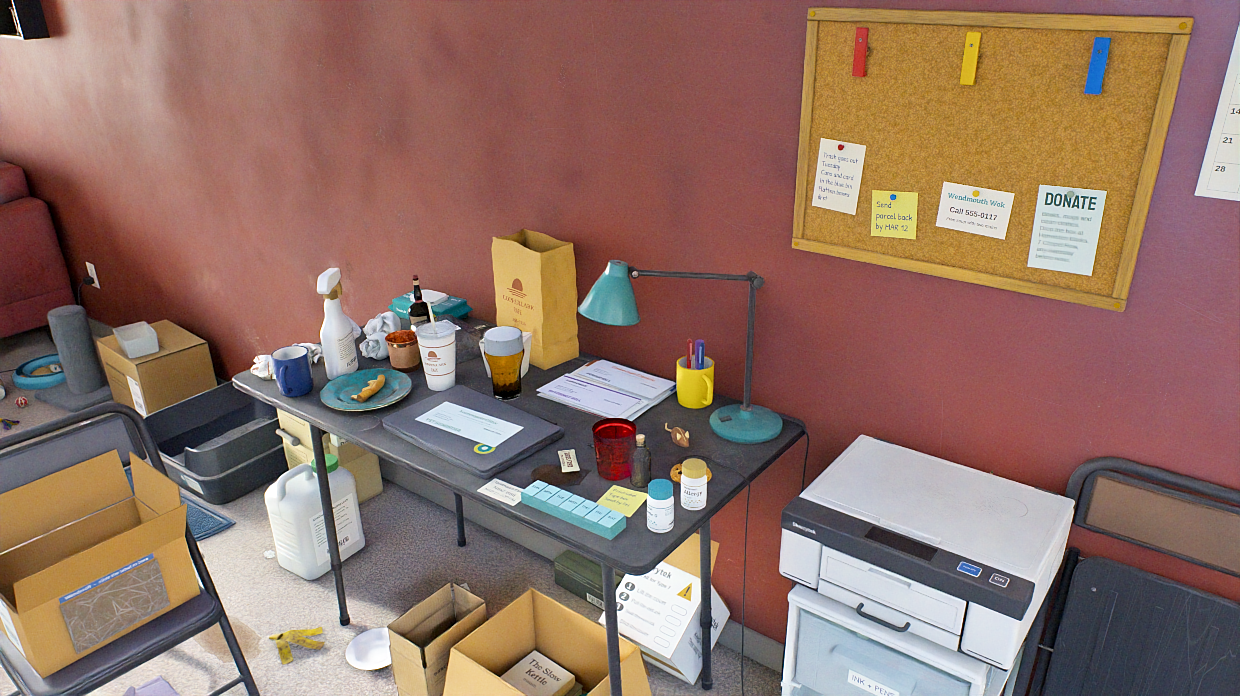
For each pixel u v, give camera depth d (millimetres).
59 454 1795
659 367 2118
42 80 3647
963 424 1693
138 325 3911
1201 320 1389
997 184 1494
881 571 1435
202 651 2303
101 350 3427
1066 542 1563
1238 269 1335
